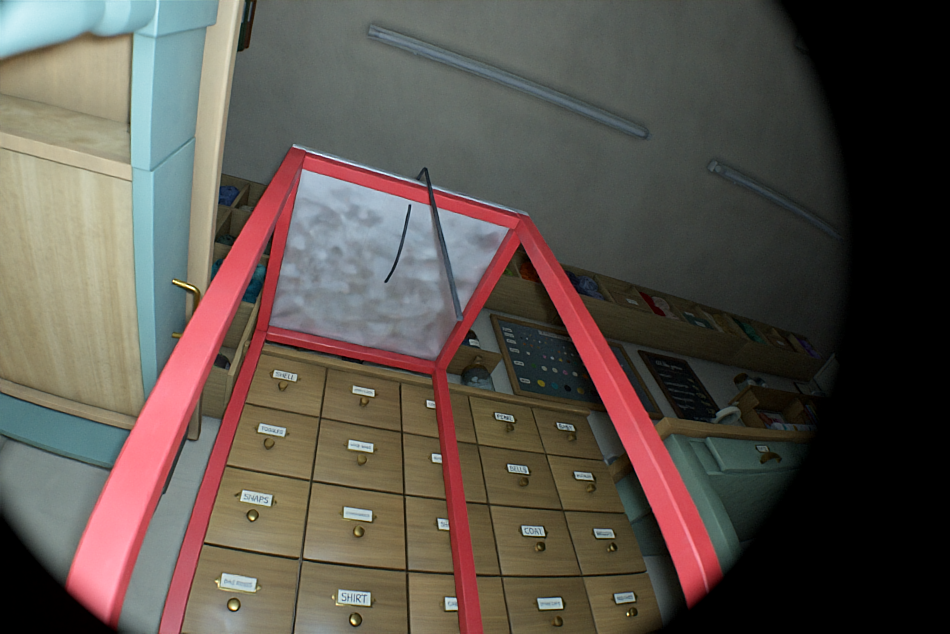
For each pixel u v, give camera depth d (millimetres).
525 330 2124
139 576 826
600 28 1798
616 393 428
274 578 604
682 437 941
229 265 402
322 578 626
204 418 1223
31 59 431
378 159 2162
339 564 661
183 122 443
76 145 388
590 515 867
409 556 697
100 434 750
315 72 1917
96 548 182
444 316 929
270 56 1872
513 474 907
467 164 2181
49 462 951
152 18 297
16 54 426
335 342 958
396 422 934
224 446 675
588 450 1030
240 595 567
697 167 2182
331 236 808
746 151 2119
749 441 980
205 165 516
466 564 629
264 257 1595
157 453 237
